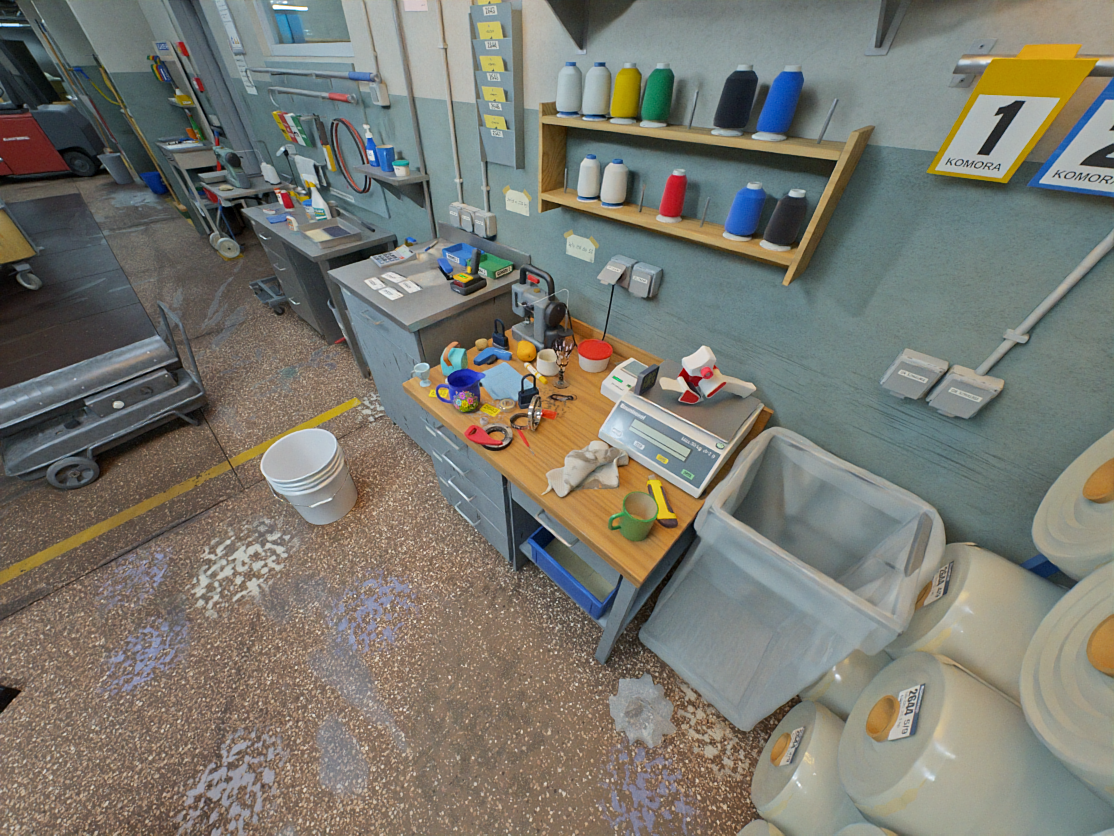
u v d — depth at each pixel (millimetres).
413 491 1972
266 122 2862
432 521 1846
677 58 922
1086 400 733
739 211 902
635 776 1195
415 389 1343
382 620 1524
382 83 1696
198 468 2083
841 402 1035
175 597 1589
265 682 1375
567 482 1019
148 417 2099
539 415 1209
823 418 1088
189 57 3361
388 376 1857
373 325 1652
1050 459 806
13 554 1727
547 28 1101
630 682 1373
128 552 1733
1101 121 550
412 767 1211
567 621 1521
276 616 1536
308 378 2658
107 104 6122
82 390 1934
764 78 831
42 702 1333
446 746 1247
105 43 3612
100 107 6089
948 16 637
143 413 2089
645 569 875
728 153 942
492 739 1260
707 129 922
